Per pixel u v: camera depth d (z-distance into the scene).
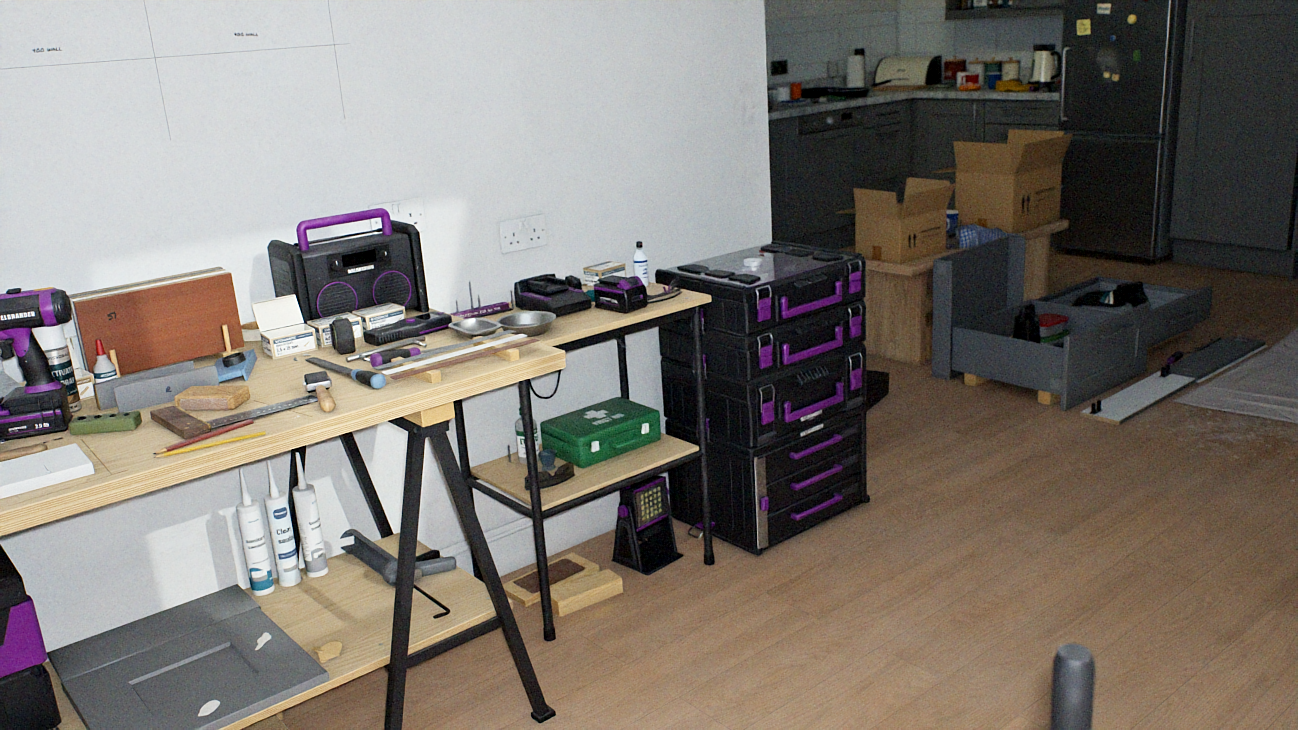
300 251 2.431
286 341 2.308
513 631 2.380
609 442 2.962
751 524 3.128
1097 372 4.194
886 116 6.953
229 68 2.422
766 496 3.105
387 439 2.846
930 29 7.542
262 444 1.857
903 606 2.853
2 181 2.187
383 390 2.055
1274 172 5.534
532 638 2.819
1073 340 4.020
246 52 2.438
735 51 3.356
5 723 2.009
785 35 7.066
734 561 3.142
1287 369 4.336
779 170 6.440
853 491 3.377
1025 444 3.813
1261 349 4.606
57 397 1.932
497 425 3.057
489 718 2.506
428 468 2.941
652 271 3.311
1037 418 4.035
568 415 3.069
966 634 2.710
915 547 3.153
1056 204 5.137
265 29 2.455
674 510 3.398
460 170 2.833
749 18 3.366
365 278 2.497
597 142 3.092
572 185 3.065
